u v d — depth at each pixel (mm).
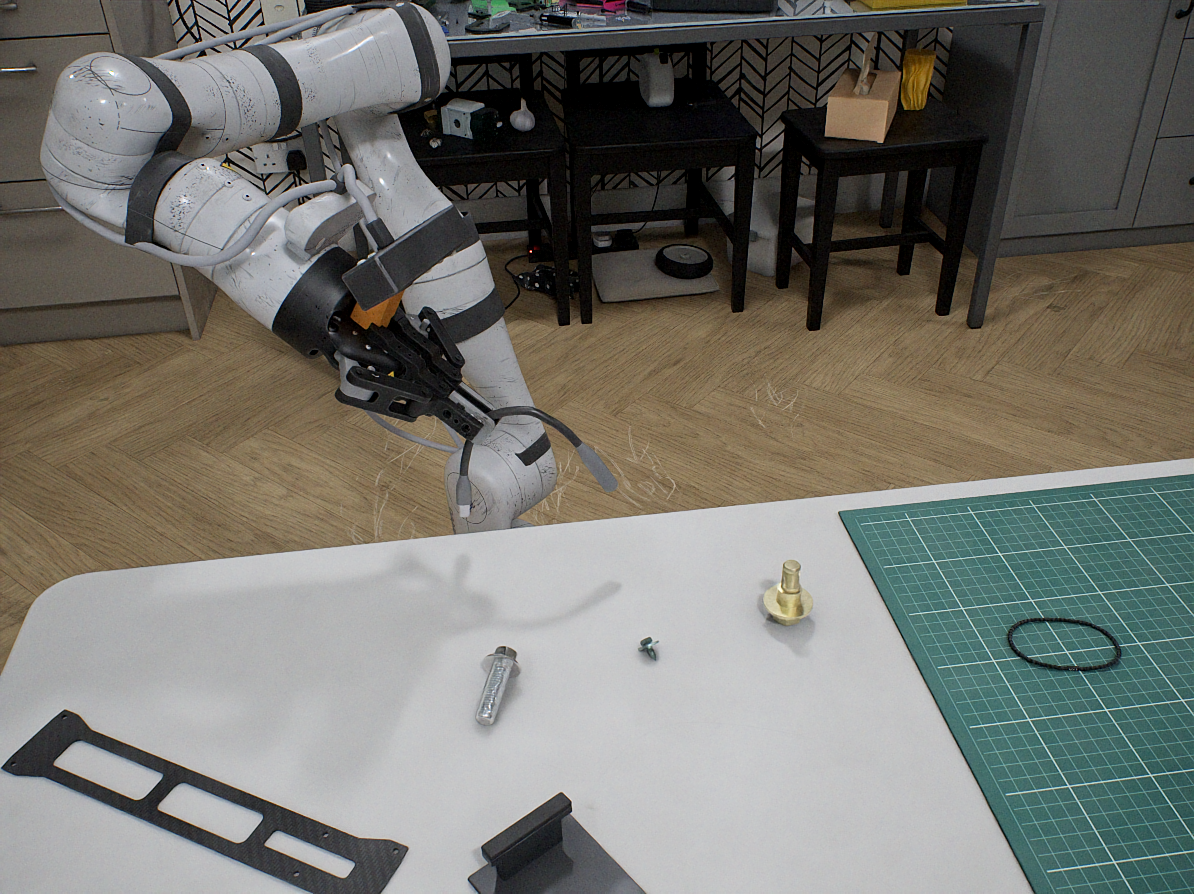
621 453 2205
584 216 2501
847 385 2399
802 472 2136
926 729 663
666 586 776
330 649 732
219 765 654
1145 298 2702
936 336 2570
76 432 2320
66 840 613
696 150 2450
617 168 2453
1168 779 625
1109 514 825
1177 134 2743
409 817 620
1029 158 2734
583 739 663
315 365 2530
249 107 801
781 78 2957
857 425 2267
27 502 2118
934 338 2562
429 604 766
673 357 2519
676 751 654
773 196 2968
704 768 643
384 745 664
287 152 2856
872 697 685
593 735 666
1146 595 751
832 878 582
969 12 2164
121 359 2577
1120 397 2331
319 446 2253
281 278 711
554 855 594
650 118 2542
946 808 616
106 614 766
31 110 2297
